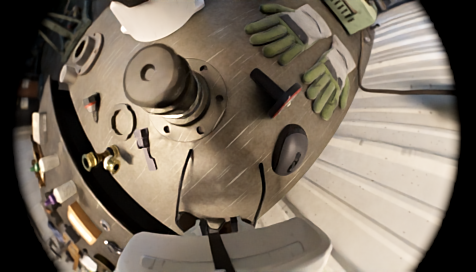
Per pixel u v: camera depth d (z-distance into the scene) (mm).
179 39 173
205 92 155
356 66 257
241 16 186
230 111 204
